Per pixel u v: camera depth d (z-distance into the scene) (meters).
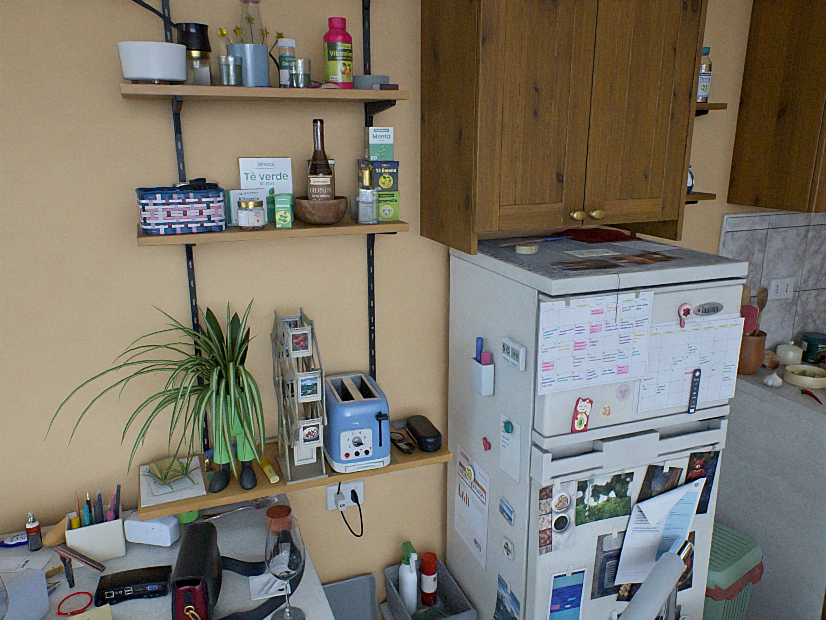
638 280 1.525
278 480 1.737
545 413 1.528
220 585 1.464
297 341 1.651
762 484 2.338
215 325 1.681
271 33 1.695
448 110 1.710
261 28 1.683
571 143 1.670
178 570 1.373
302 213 1.622
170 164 1.682
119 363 1.753
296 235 1.587
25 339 1.660
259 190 1.650
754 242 2.444
